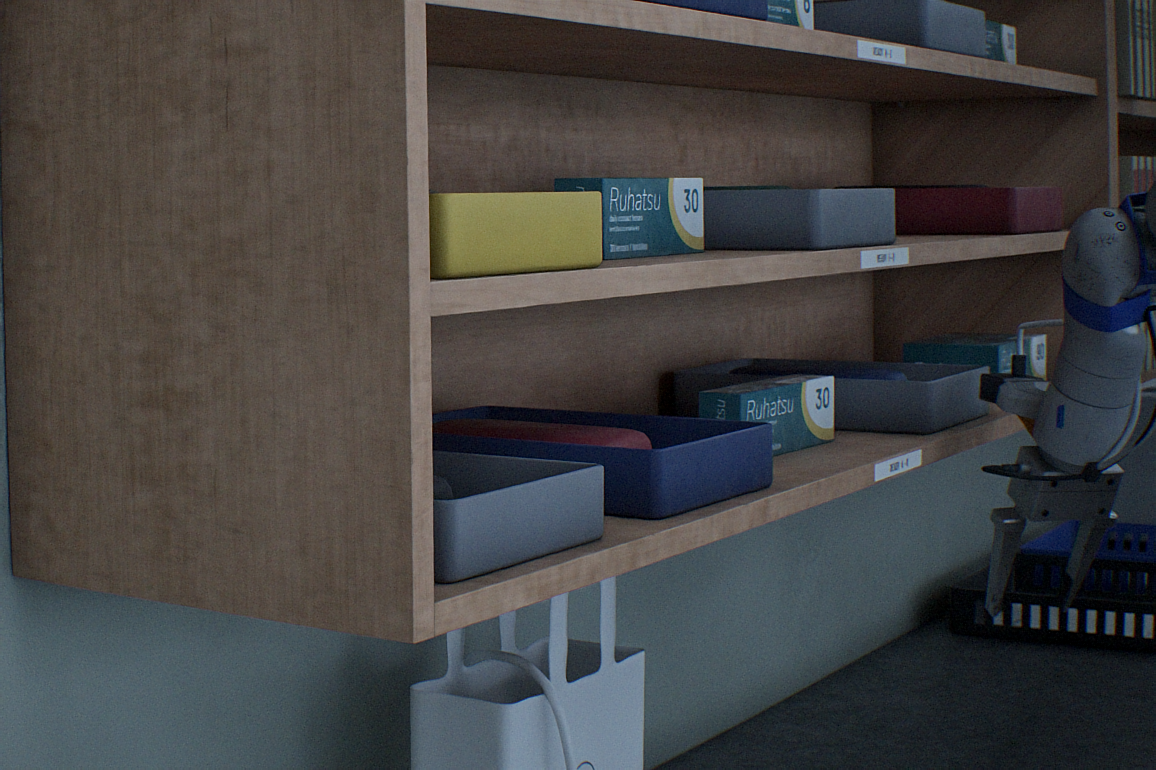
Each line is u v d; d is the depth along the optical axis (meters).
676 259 1.247
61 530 1.111
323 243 0.981
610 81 1.655
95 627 1.198
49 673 1.167
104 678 1.204
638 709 1.375
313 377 0.988
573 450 1.231
